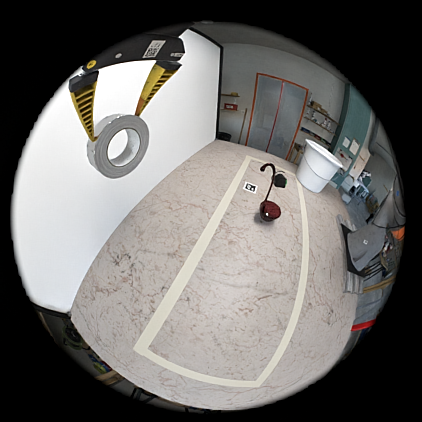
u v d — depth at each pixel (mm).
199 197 514
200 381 107
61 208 163
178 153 611
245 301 284
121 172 198
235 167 672
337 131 938
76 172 183
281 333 205
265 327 228
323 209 510
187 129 573
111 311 224
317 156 427
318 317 203
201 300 287
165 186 555
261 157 793
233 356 176
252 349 185
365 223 1591
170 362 153
